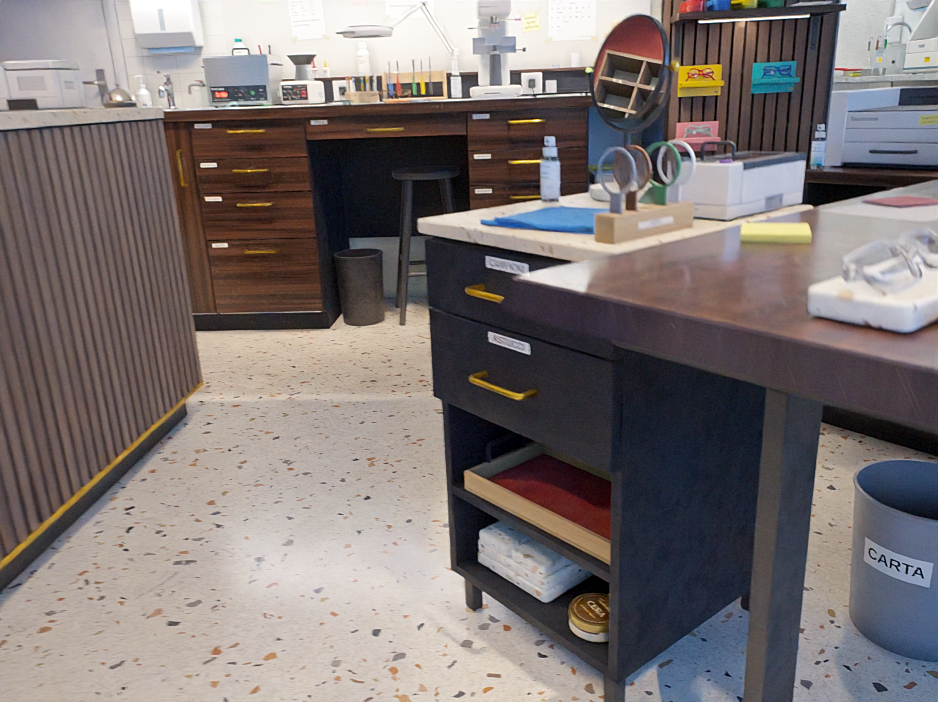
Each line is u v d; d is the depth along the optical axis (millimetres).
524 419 1187
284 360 2977
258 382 2756
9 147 1597
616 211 1011
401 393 2602
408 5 3408
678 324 660
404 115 3002
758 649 724
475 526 1483
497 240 1131
